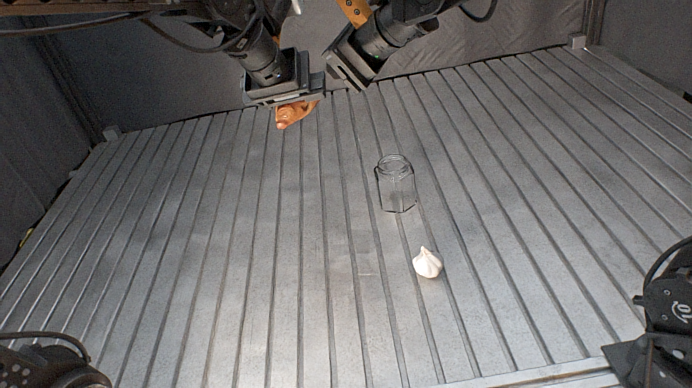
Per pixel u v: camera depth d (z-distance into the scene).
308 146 1.130
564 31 1.332
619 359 0.510
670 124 0.937
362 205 0.900
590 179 0.838
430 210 0.851
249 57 0.561
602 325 0.597
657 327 0.418
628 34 1.190
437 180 0.923
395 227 0.830
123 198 1.092
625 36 1.203
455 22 1.280
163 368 0.671
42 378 0.396
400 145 1.068
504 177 0.889
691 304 0.377
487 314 0.645
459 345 0.614
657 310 0.408
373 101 1.267
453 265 0.731
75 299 0.830
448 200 0.864
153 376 0.663
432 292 0.696
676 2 0.982
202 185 1.073
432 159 0.985
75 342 0.438
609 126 0.964
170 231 0.955
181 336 0.715
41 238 1.019
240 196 1.027
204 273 0.824
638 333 0.578
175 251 0.891
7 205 1.012
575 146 0.928
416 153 1.015
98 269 0.889
